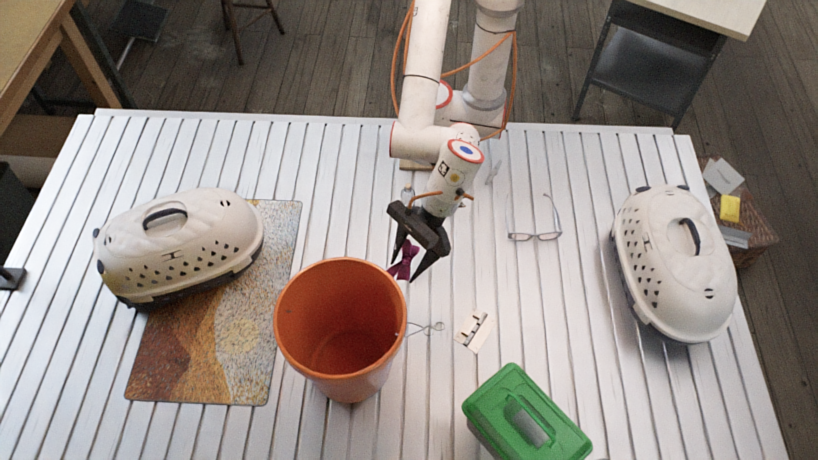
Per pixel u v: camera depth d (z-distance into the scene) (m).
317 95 3.144
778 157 2.894
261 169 1.695
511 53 3.332
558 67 3.265
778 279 2.510
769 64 3.276
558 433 1.107
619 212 1.453
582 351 1.370
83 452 1.245
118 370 1.358
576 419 1.293
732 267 1.260
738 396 1.309
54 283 1.473
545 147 1.741
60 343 1.383
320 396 1.311
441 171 1.116
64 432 1.268
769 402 1.302
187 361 1.355
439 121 1.536
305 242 1.555
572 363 1.355
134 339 1.388
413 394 1.313
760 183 2.803
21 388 1.322
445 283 1.471
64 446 1.252
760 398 1.307
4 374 1.341
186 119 1.791
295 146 1.729
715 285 1.222
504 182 1.652
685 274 1.233
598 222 1.575
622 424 1.275
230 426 1.274
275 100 3.123
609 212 1.593
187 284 1.341
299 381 1.330
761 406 1.297
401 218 1.159
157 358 1.360
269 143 1.736
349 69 3.259
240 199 1.385
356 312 1.347
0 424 1.289
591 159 1.699
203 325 1.406
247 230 1.363
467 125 1.231
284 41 3.394
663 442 1.254
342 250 1.526
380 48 3.358
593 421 1.279
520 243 1.537
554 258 1.512
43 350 1.373
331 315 1.340
